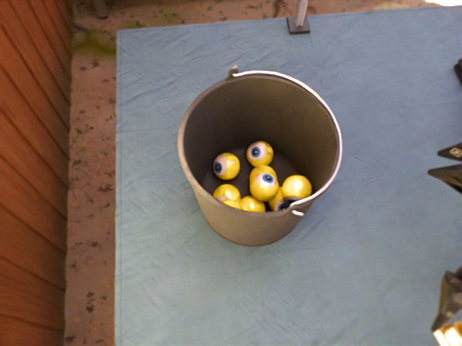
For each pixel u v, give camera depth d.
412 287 0.916
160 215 0.981
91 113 2.064
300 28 1.231
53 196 1.676
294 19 1.247
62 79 2.034
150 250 0.944
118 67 1.172
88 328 1.626
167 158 1.048
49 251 1.594
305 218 0.983
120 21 2.336
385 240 0.962
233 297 0.901
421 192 1.017
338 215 0.987
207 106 0.844
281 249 0.949
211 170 1.023
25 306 1.310
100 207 1.848
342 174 1.035
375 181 1.028
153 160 1.045
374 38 1.234
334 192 1.013
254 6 2.403
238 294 0.904
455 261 0.943
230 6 2.400
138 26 2.322
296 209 0.694
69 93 2.121
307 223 0.978
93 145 1.985
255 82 0.845
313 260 0.939
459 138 1.086
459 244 0.960
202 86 1.148
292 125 0.924
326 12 2.391
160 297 0.899
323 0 2.433
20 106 1.495
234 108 0.907
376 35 1.240
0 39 1.402
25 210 1.398
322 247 0.953
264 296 0.903
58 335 1.579
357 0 2.437
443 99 1.141
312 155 0.915
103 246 1.770
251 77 0.833
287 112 0.901
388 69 1.184
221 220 0.815
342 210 0.993
